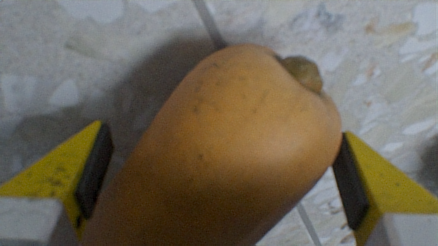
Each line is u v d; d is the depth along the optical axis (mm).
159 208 88
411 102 134
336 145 91
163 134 88
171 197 86
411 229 73
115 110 119
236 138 78
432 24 116
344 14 110
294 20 109
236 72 81
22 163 126
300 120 80
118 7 100
